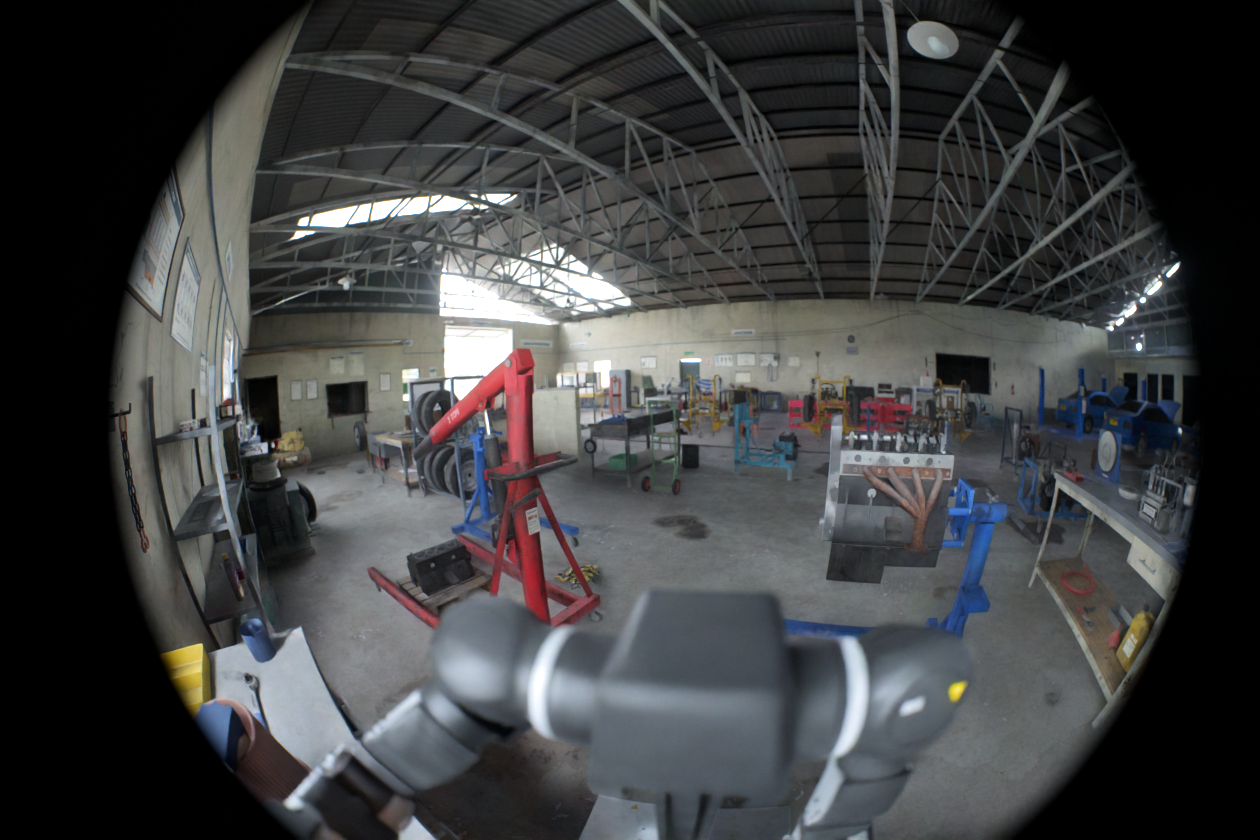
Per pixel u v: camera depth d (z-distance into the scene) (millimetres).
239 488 1044
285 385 5234
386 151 3131
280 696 240
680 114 4820
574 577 2492
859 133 4896
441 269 9264
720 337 14713
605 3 1560
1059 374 7568
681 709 147
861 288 11306
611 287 14376
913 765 649
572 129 3513
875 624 1709
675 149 6611
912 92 2727
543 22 1739
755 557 2821
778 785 146
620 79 3373
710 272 12389
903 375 11460
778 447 5079
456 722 173
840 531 1167
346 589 1875
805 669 182
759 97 4109
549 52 2357
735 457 5307
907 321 11094
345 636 1375
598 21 1924
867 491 1141
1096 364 6101
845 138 5260
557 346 18733
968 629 1337
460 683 183
